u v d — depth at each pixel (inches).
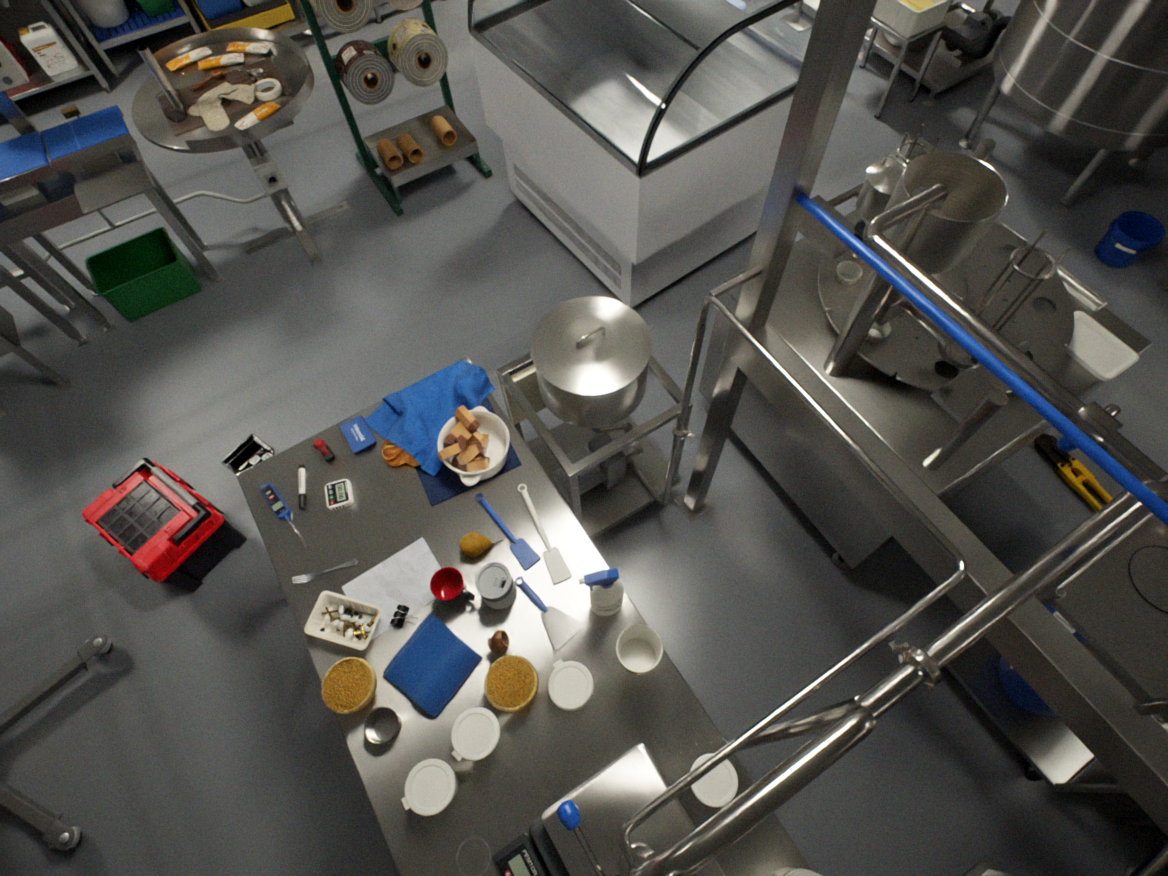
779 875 50.40
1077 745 82.01
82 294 130.85
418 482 70.85
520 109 111.06
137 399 118.43
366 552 67.17
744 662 94.14
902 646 37.77
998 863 81.89
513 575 65.64
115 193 102.26
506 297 127.89
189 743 90.72
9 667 96.23
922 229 56.80
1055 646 49.14
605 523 98.16
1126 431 110.58
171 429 115.21
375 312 126.85
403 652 61.44
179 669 95.52
